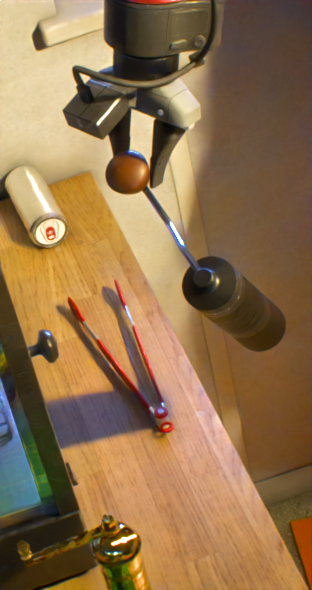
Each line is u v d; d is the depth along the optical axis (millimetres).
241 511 1381
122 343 1626
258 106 1934
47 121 1869
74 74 1109
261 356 2253
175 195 2000
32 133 1876
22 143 1882
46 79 1827
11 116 1851
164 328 1629
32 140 1883
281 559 1322
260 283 2149
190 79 1880
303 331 2239
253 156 1988
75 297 1717
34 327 1691
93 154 1921
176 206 2014
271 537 1346
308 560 2361
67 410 1560
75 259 1778
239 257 2105
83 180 1917
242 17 1836
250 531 1358
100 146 1915
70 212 1864
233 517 1377
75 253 1788
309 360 2285
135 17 1109
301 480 2470
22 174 1867
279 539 1342
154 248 2055
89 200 1875
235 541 1353
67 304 1710
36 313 1711
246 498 1393
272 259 2123
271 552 1332
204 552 1352
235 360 2245
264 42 1869
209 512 1390
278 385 2306
